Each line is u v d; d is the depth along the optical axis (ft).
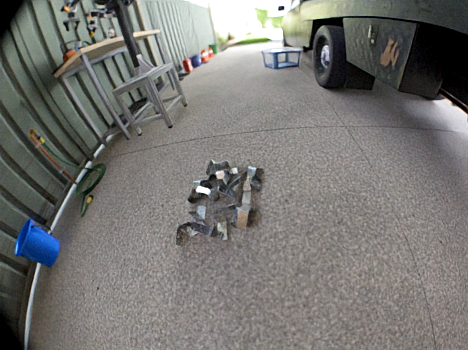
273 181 2.468
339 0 2.256
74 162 2.672
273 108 3.993
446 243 1.529
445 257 1.409
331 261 1.672
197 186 2.225
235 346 1.109
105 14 1.632
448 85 1.716
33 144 1.275
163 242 1.862
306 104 4.092
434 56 1.276
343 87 5.044
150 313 1.235
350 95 4.564
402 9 1.058
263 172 2.594
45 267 1.125
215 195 2.185
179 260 1.716
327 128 3.321
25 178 1.095
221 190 2.206
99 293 1.230
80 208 2.193
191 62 9.072
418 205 2.000
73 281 1.203
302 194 2.292
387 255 1.620
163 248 1.806
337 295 1.417
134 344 0.921
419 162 2.588
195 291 1.484
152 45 5.142
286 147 2.959
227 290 1.512
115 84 3.975
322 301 1.395
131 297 1.317
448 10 0.536
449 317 0.891
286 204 2.202
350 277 1.526
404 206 2.023
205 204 2.244
